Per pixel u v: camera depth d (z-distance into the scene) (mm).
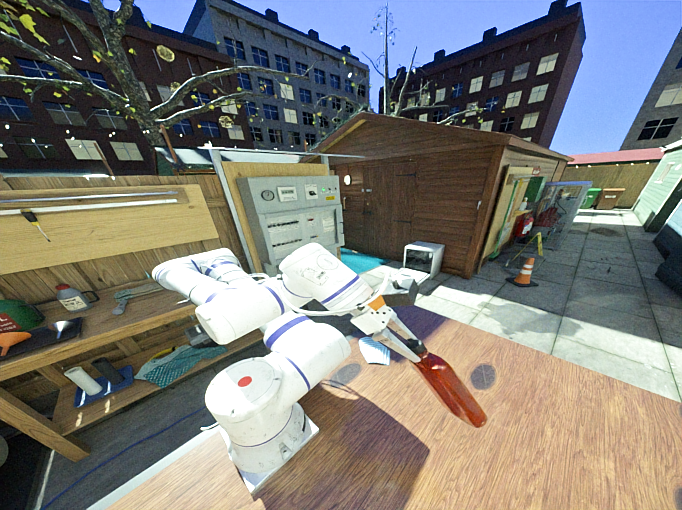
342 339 650
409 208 3257
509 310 2331
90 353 1520
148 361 1500
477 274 3214
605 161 10808
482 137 2140
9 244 1103
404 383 750
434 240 3183
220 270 811
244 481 508
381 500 478
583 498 469
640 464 520
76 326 1102
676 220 3749
